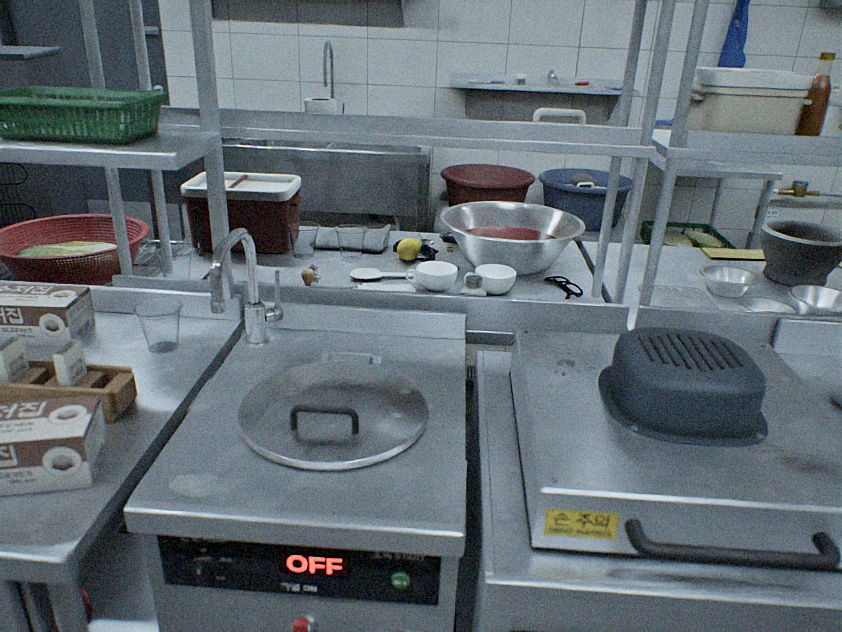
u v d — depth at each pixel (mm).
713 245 3621
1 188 2333
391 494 971
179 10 3807
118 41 3993
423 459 1051
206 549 974
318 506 942
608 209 1599
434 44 3795
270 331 1449
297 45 3844
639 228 4158
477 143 1337
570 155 4002
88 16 1294
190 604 1032
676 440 953
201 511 923
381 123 1333
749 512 842
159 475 991
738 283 1685
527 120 3934
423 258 1887
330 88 3849
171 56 3914
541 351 1203
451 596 989
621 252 1426
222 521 919
